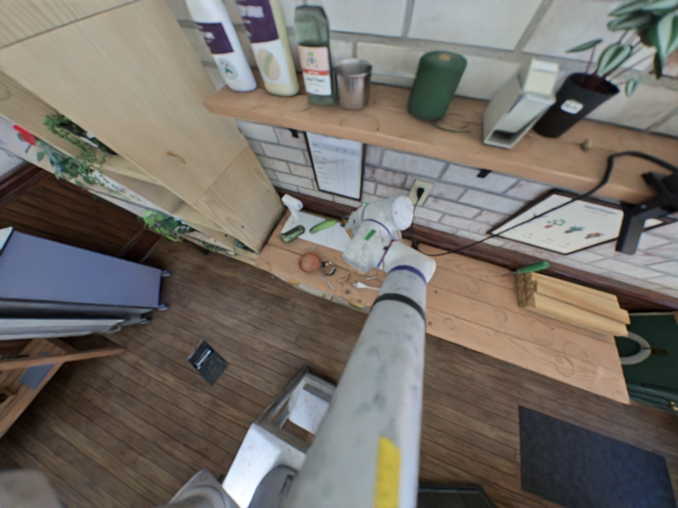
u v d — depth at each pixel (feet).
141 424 3.856
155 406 3.995
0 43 0.664
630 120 0.917
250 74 1.120
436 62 0.782
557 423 3.684
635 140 0.899
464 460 3.502
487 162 0.875
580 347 2.039
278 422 3.142
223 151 1.714
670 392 1.897
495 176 1.477
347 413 0.454
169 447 3.684
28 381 3.411
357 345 0.701
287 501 0.364
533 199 1.540
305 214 2.972
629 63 0.764
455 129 0.952
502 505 3.211
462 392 3.991
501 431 3.675
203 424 3.844
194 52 1.263
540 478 3.336
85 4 0.808
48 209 3.718
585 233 1.632
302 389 3.432
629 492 3.187
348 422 0.434
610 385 1.870
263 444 1.820
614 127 0.951
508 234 2.007
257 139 2.051
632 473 3.298
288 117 1.034
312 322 4.723
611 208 1.329
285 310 4.873
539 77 0.673
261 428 1.878
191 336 4.630
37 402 4.048
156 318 4.845
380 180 1.972
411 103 0.963
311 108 1.070
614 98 0.873
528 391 3.960
